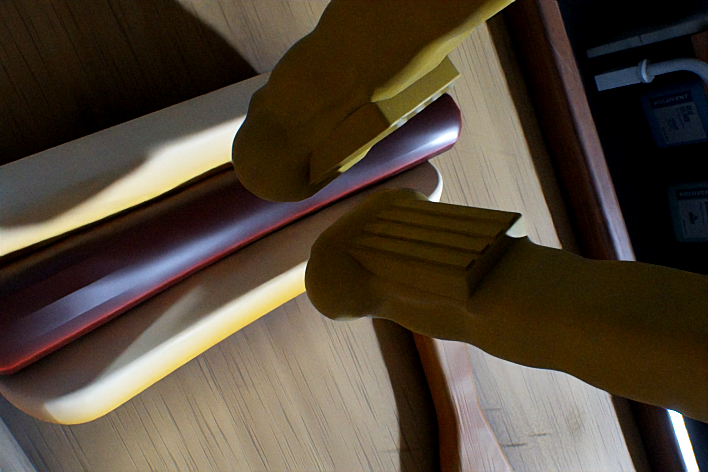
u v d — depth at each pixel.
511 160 0.277
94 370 0.141
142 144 0.153
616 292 0.102
